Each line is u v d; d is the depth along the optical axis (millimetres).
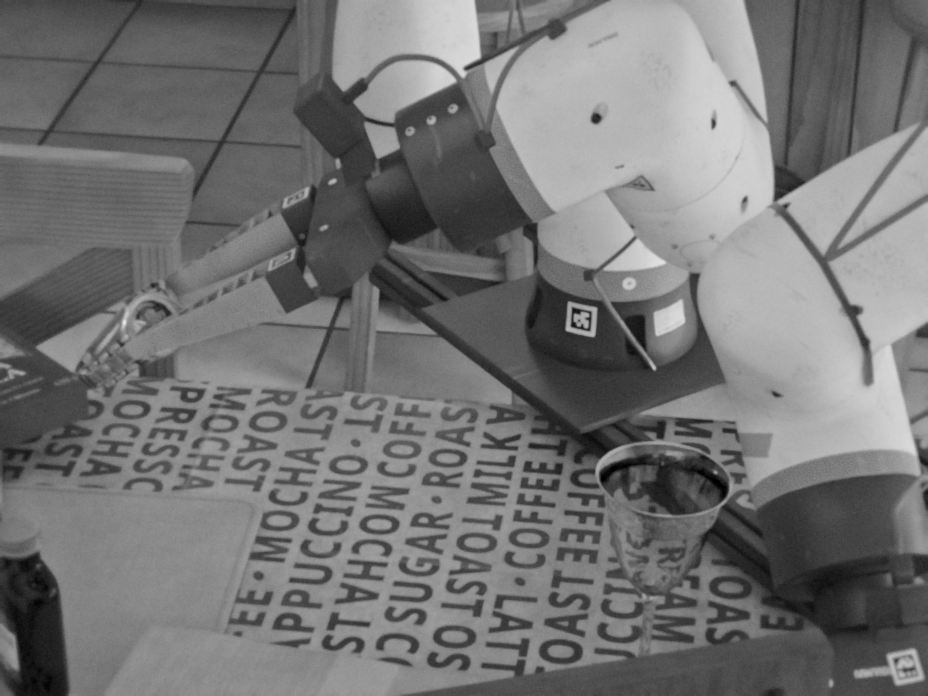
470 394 3567
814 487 1386
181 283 1534
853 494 1379
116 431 2009
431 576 1824
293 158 4302
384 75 1882
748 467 1432
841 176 1312
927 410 1454
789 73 3541
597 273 1982
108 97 4542
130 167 2131
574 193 1421
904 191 1289
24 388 1933
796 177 3524
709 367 2037
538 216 1434
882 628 1358
